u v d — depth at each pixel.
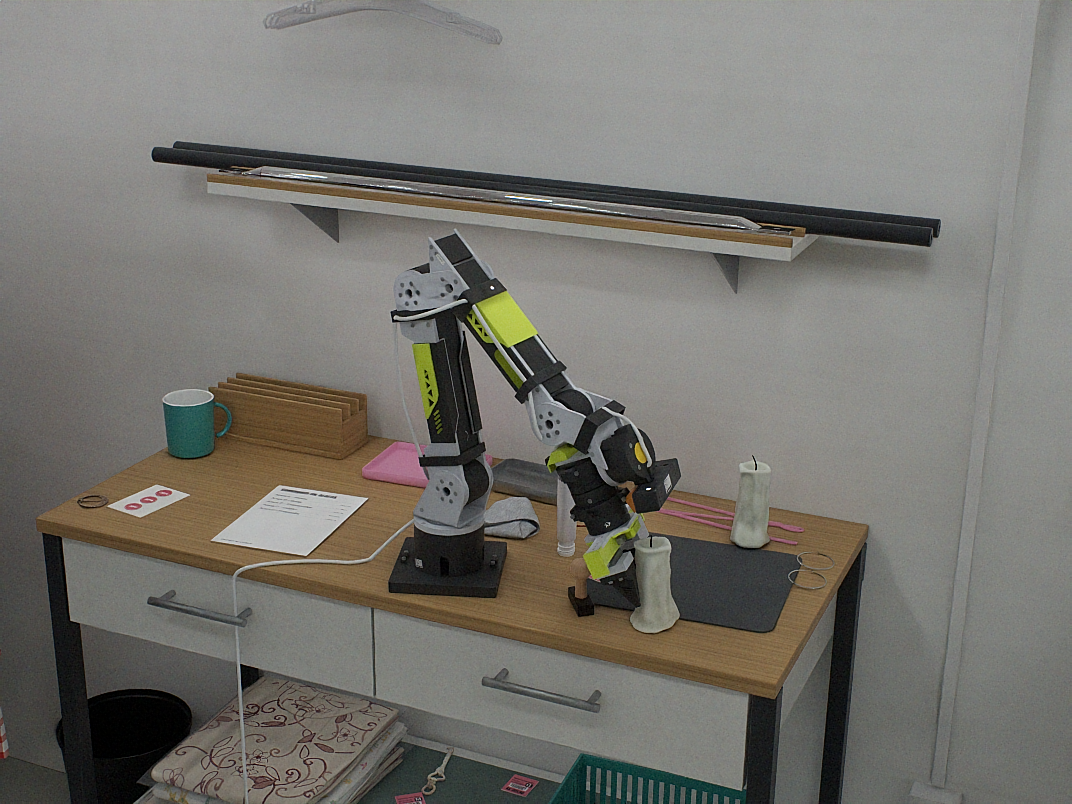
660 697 1.887
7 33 2.597
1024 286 2.038
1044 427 2.085
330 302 2.498
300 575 2.052
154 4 2.459
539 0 2.191
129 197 2.598
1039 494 2.116
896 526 2.217
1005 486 2.133
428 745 2.666
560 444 1.893
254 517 2.217
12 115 2.647
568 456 1.885
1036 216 2.004
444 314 1.949
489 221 2.133
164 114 2.517
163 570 2.161
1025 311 2.047
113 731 2.894
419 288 1.913
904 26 1.998
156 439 2.741
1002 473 2.129
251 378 2.560
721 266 2.109
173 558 2.129
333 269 2.475
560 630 1.917
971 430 2.128
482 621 1.946
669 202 2.106
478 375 2.426
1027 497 2.125
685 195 2.152
